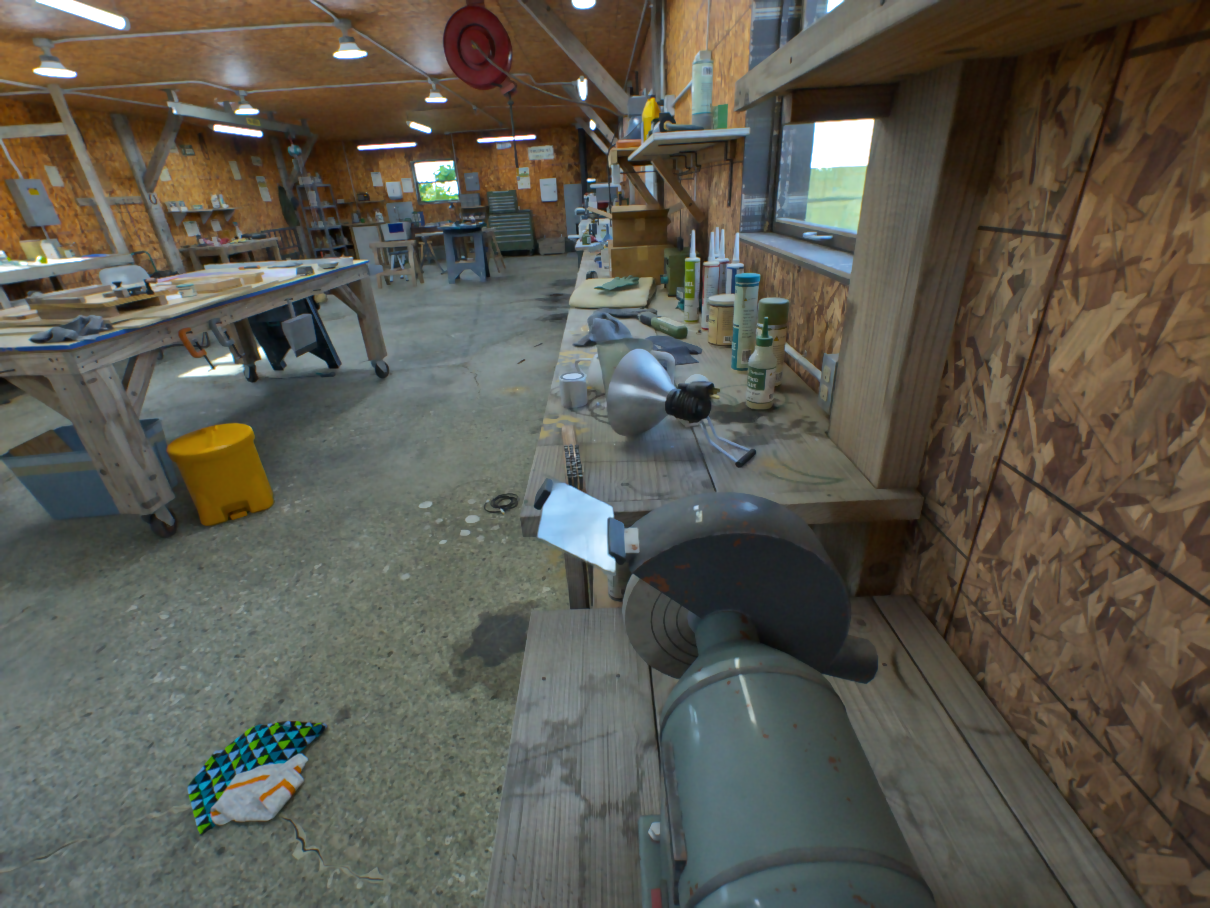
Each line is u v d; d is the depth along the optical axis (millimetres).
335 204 12408
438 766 1471
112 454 2276
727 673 403
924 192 684
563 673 765
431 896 1200
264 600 2126
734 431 1059
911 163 709
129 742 1589
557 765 644
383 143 11904
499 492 2787
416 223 12261
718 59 2039
